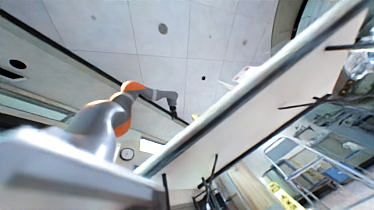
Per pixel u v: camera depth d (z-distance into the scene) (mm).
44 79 1633
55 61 1565
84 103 2014
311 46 364
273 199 3034
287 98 565
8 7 1472
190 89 3283
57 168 117
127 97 639
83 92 1908
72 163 133
